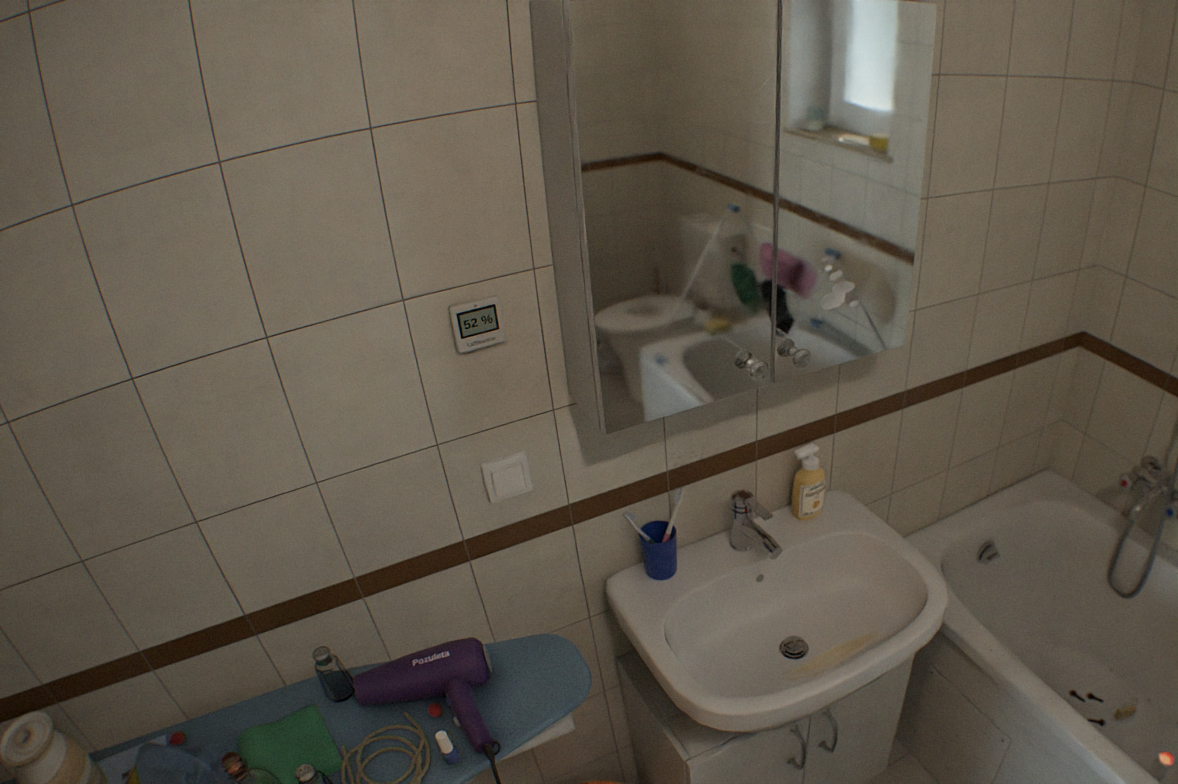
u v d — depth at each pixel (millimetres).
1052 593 2219
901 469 1838
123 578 929
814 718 1549
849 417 1637
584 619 1508
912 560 1518
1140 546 1953
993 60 1351
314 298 927
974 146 1440
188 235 791
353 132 851
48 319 723
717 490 1531
